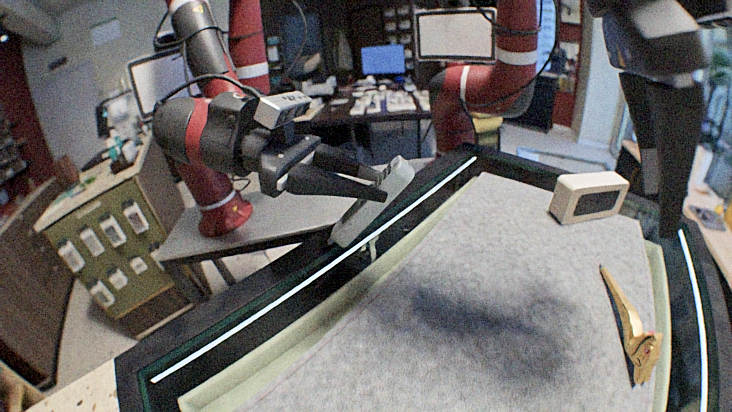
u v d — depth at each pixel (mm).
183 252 614
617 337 160
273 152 255
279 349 308
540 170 496
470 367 184
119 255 754
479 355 192
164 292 967
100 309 1059
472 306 240
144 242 843
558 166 2293
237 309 261
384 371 192
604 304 198
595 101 2394
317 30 4109
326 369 196
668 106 58
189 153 262
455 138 766
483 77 563
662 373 141
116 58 1941
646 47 54
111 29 1711
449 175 524
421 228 491
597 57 2103
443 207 541
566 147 2729
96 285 642
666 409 107
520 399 147
